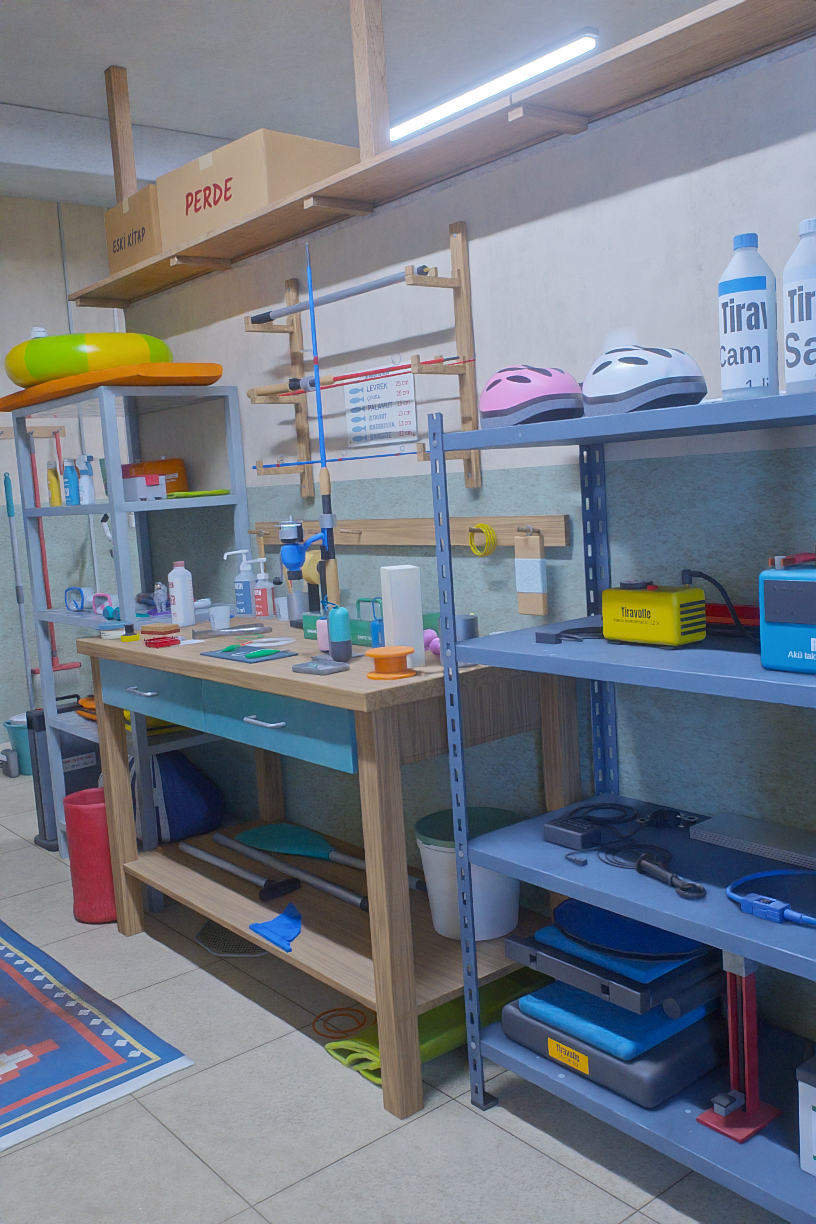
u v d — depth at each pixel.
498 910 2.482
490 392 1.998
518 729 2.422
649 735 2.332
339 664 2.332
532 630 2.217
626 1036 1.970
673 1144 1.817
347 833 3.293
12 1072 2.466
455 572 2.756
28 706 5.640
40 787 4.051
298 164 3.047
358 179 2.583
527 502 2.528
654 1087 1.900
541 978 2.516
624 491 2.301
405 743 2.222
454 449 2.024
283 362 3.243
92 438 5.781
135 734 3.305
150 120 4.484
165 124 4.544
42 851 4.042
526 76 4.110
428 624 2.662
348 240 2.926
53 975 2.959
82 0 3.370
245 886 2.929
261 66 3.992
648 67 1.981
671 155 2.108
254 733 2.443
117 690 3.007
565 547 2.453
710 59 1.962
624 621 1.943
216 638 2.952
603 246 2.263
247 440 3.458
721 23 1.804
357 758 2.164
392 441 2.875
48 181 4.483
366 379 2.831
